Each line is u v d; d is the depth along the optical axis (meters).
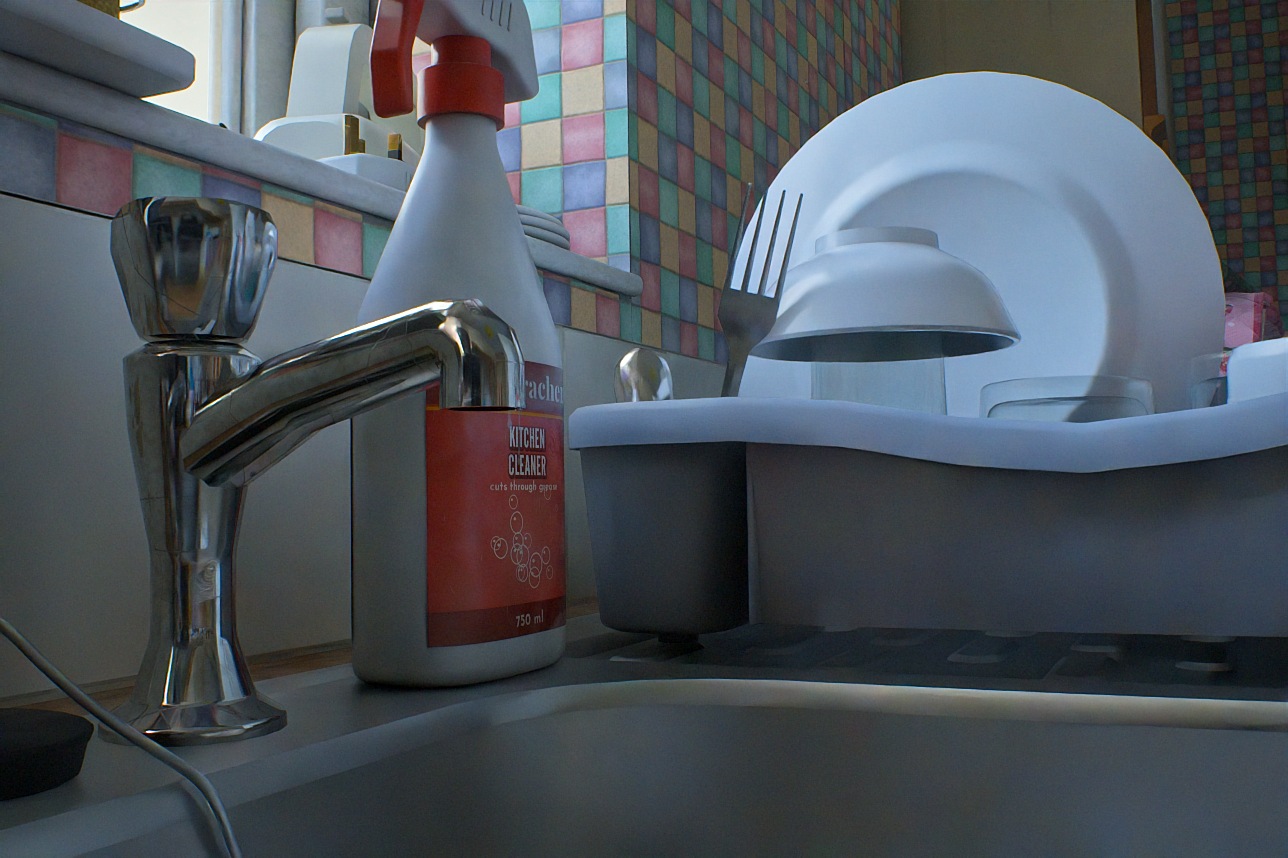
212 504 0.326
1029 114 0.627
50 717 0.280
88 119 0.412
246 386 0.316
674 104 0.897
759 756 0.403
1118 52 1.475
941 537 0.469
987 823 0.370
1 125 0.389
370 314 0.410
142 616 0.429
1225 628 0.429
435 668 0.394
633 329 0.818
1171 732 0.352
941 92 0.648
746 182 1.031
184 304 0.323
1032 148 0.623
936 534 0.470
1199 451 0.417
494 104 0.441
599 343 0.760
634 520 0.522
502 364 0.289
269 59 0.862
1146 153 0.607
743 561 0.532
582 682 0.410
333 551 0.524
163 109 0.439
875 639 0.546
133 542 0.426
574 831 0.393
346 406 0.308
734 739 0.406
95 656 0.409
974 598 0.466
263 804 0.289
